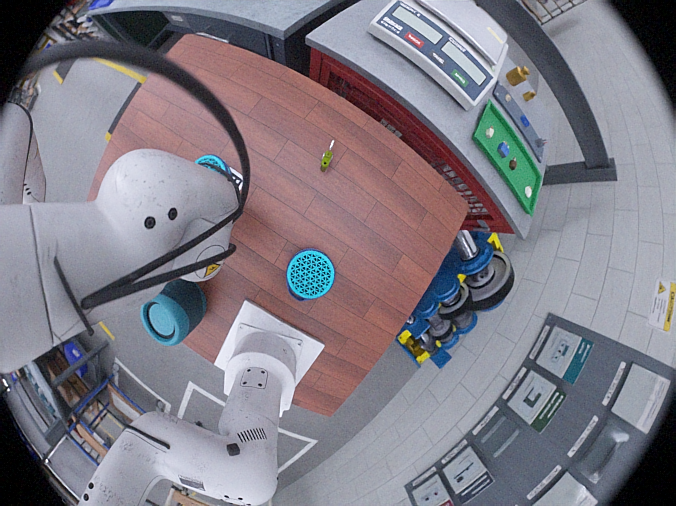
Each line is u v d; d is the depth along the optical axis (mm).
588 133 430
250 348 298
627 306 275
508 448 509
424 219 398
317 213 365
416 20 238
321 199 363
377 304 405
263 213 351
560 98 448
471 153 364
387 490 838
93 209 64
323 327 394
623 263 356
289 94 327
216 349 365
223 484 97
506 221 446
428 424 1050
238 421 175
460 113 350
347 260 384
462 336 1300
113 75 699
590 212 653
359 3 278
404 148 374
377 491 878
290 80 322
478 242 1137
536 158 404
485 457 574
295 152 345
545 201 1078
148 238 97
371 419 1497
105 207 72
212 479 96
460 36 241
